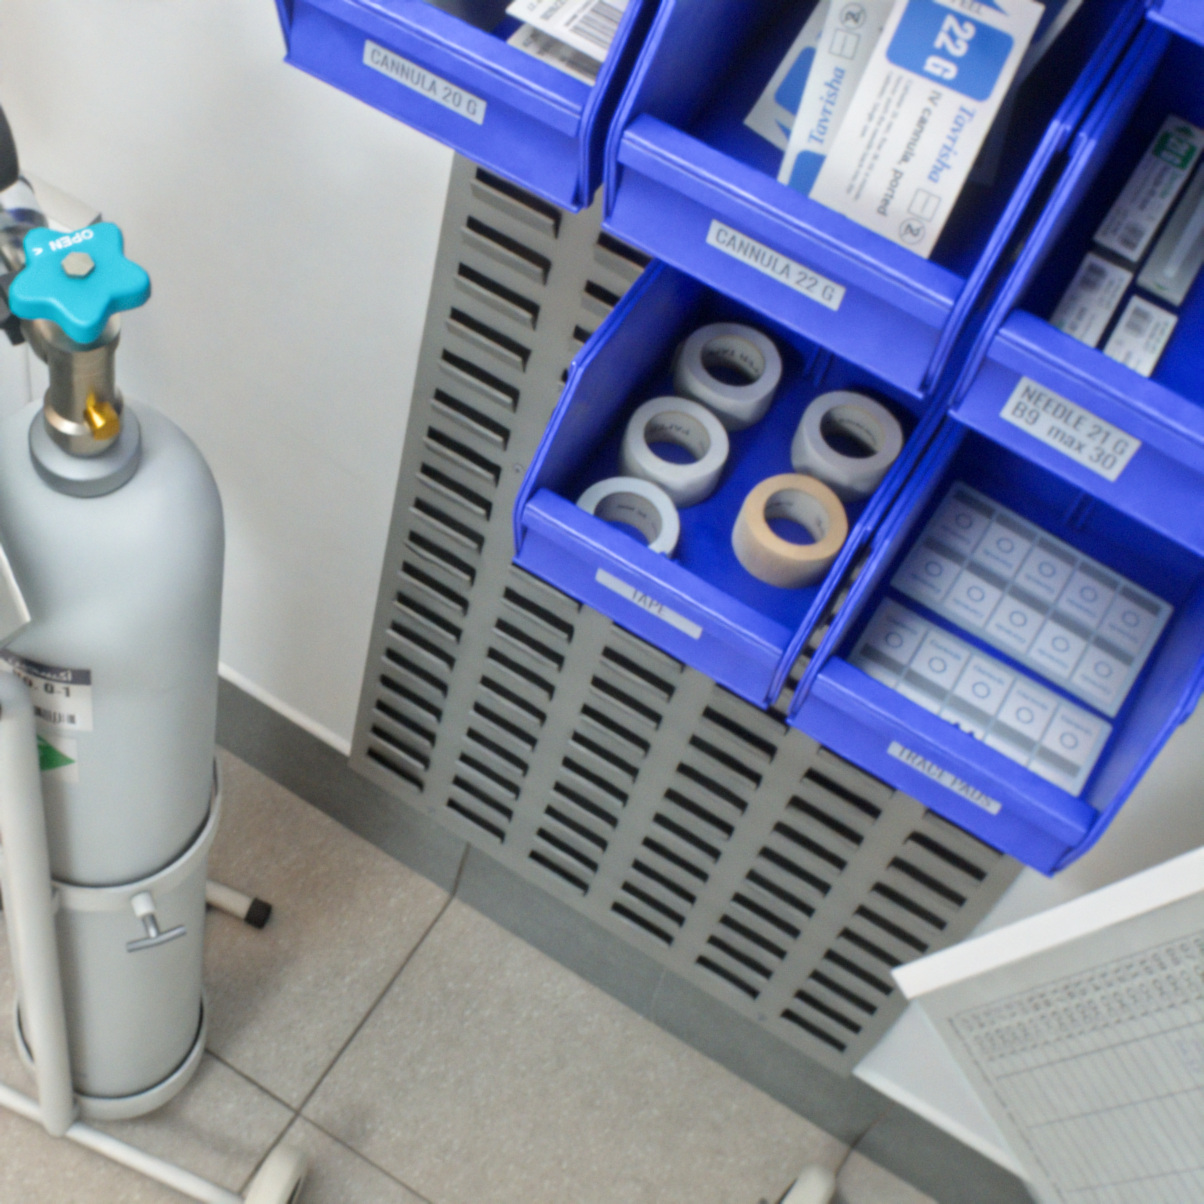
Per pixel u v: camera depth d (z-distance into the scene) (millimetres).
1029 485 987
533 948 1735
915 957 1365
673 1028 1684
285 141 1199
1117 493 705
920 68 709
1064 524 983
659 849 1504
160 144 1273
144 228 1348
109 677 1025
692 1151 1642
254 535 1543
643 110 724
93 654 1005
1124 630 947
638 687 1340
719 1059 1674
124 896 1233
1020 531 976
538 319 1144
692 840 1467
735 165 706
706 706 1340
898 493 915
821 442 972
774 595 953
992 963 947
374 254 1224
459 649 1441
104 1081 1526
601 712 1388
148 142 1279
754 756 1315
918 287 681
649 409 978
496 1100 1659
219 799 1262
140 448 975
